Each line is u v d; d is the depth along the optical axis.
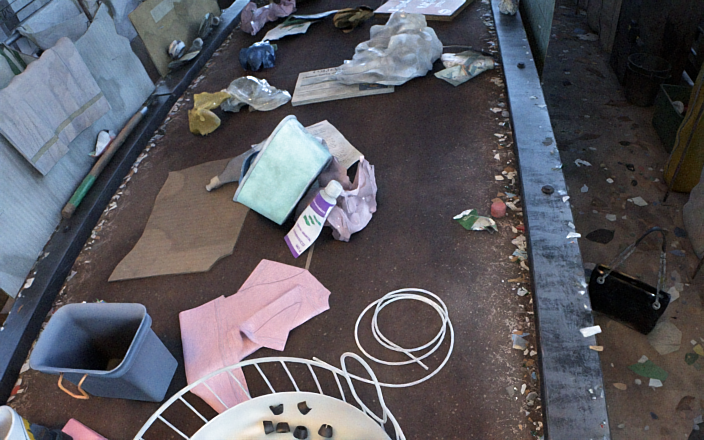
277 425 0.653
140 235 0.922
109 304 0.643
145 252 0.884
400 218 0.850
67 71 0.875
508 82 0.996
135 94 1.156
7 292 0.841
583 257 1.855
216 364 0.725
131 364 0.610
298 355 0.733
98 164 0.996
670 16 2.001
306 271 0.809
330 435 0.647
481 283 0.762
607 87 2.472
